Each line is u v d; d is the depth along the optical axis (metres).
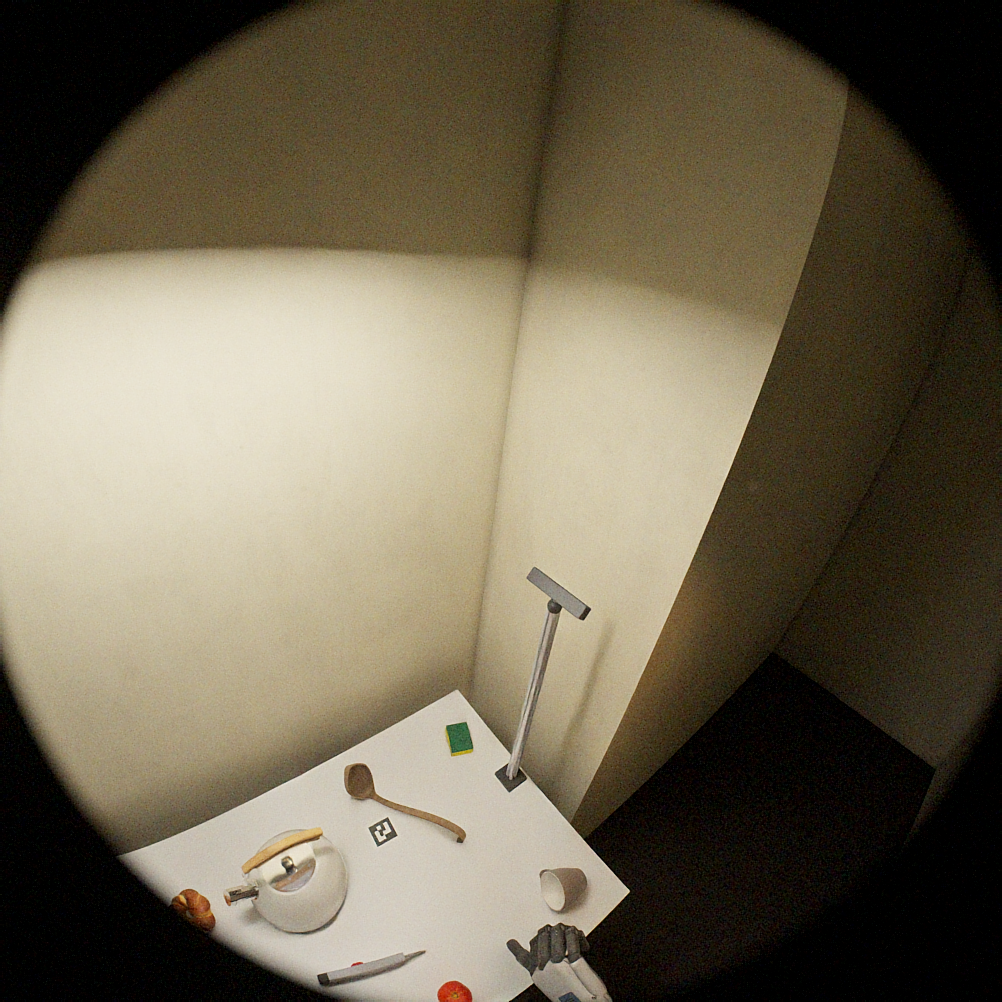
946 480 1.775
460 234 0.794
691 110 0.589
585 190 0.764
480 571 1.303
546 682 1.216
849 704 2.301
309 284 0.681
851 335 0.798
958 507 1.754
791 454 0.877
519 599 1.223
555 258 0.855
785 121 0.503
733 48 0.513
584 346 0.853
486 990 0.733
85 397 0.557
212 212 0.555
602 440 0.873
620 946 1.343
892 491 1.963
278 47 0.495
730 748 2.056
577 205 0.785
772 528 1.062
